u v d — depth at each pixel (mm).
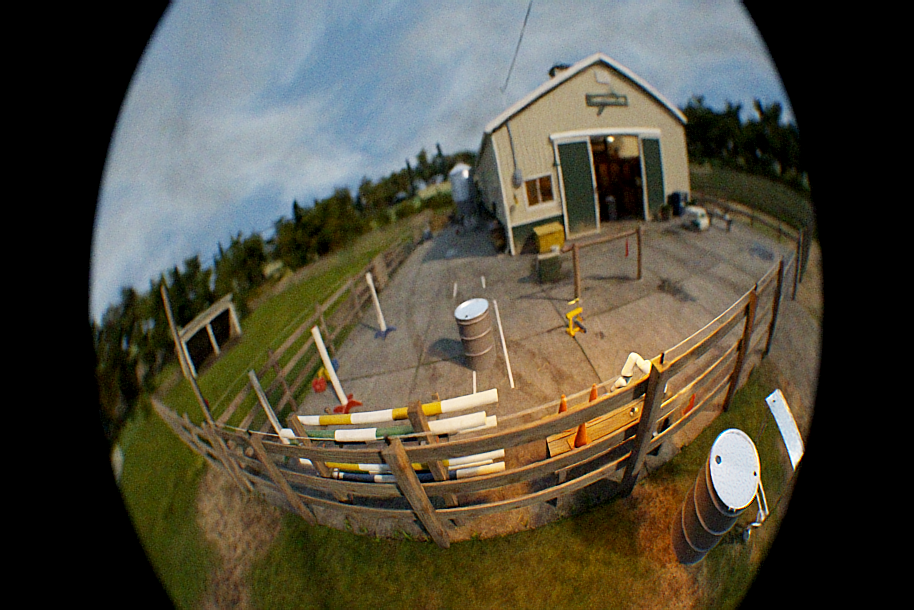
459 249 12866
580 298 4839
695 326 2655
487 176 12899
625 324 3646
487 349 4006
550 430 1384
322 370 5282
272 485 2131
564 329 4255
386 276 11333
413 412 1504
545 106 7248
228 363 9200
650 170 7339
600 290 4925
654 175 7358
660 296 3793
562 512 1777
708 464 745
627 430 1399
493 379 3811
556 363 3600
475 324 3826
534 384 3408
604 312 4198
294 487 2650
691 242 5070
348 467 1959
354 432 1827
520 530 1793
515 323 5021
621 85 6415
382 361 5347
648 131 6748
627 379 1747
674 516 1056
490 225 10808
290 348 8075
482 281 7727
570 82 6778
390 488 1686
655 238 6302
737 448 573
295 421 1744
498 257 9268
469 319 3805
